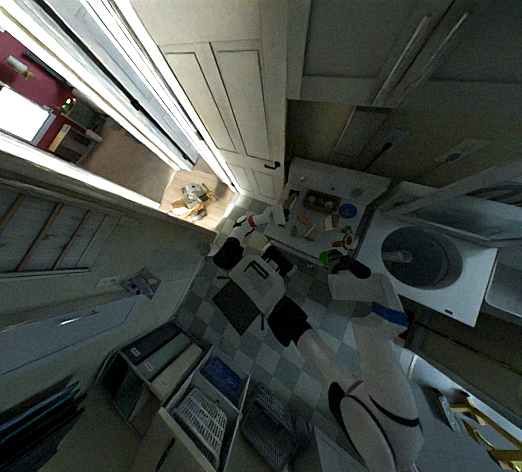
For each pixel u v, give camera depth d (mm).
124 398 1204
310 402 1431
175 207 1863
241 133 915
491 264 675
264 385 1540
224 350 1742
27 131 2889
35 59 2637
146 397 1205
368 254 809
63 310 774
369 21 263
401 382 200
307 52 337
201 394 1227
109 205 824
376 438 187
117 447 1015
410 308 1396
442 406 1172
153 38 599
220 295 489
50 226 654
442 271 781
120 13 587
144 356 1341
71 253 757
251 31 449
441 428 1183
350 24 275
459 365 1003
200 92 753
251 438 1283
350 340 1459
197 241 1769
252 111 722
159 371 1288
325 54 327
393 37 267
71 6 1017
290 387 1498
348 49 305
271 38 444
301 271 1719
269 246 1830
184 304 2009
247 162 1206
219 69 606
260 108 686
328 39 304
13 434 723
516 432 1087
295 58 351
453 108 312
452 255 745
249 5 401
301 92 414
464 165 608
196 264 1975
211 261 2051
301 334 385
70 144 3239
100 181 1709
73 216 707
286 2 369
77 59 1118
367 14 257
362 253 818
